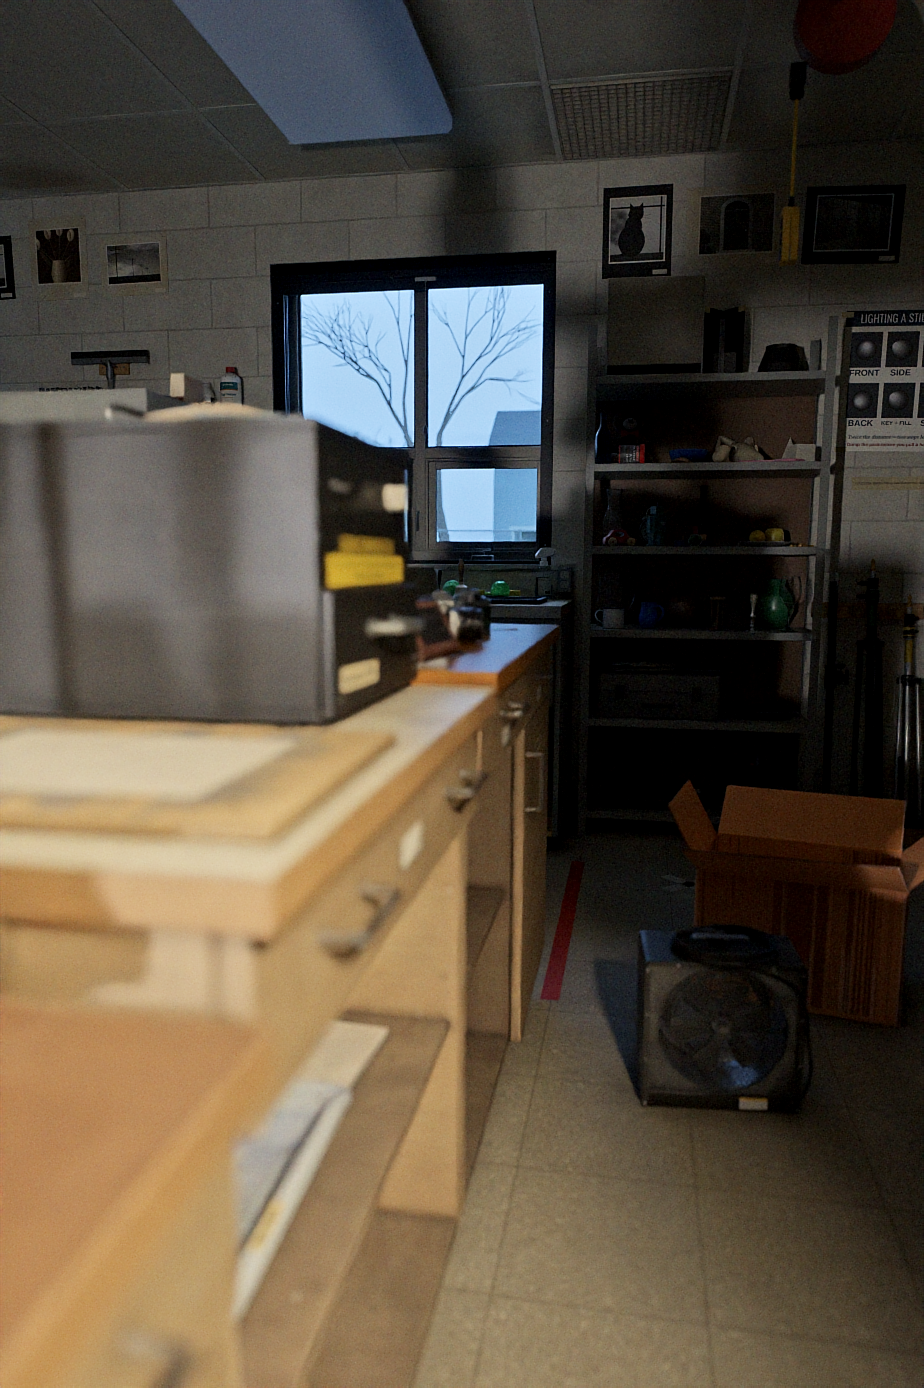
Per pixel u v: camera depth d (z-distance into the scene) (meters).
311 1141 0.949
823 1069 2.031
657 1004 1.854
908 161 3.596
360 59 2.883
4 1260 0.343
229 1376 0.585
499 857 1.872
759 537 3.622
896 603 3.762
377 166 3.858
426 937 1.333
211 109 3.373
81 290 4.219
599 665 4.037
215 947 0.547
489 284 3.946
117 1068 0.473
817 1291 1.410
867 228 3.648
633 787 3.756
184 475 0.926
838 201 3.653
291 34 2.749
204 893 0.517
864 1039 2.160
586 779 3.734
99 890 0.528
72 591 0.963
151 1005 0.553
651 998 1.862
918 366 3.678
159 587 0.946
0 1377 0.297
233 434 0.912
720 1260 1.472
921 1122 1.839
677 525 3.906
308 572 0.918
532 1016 2.261
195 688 0.954
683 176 3.737
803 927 2.259
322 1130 0.968
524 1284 1.420
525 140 3.613
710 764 4.012
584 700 3.694
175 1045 0.496
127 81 3.186
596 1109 1.877
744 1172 1.685
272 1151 1.032
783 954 1.872
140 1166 0.397
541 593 3.923
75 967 0.558
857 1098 1.921
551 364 3.929
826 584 3.848
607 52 2.988
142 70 3.114
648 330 3.491
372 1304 1.224
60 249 4.210
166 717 0.964
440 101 3.167
